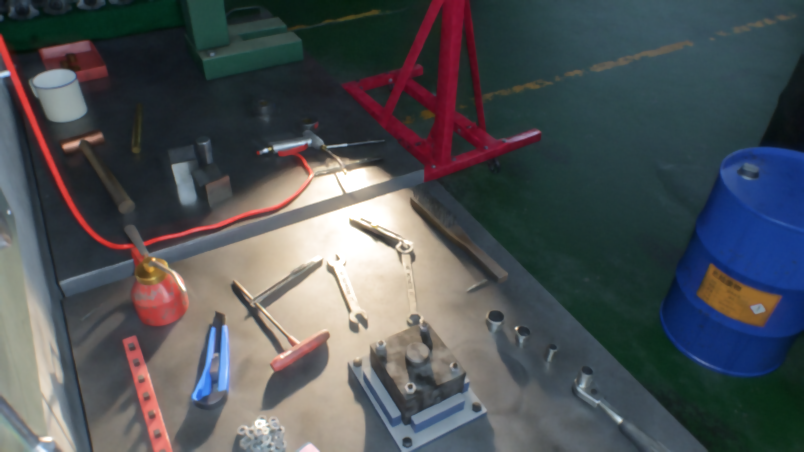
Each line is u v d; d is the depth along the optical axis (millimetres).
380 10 4191
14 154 1246
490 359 959
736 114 3250
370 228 1175
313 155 1368
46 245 1254
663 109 3270
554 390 919
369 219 1206
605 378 938
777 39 3998
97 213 1197
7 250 726
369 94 3306
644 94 3390
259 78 1633
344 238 1162
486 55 3707
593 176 2790
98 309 1014
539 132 2821
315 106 1531
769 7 4420
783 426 1845
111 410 873
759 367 1949
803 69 1991
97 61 1675
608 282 2282
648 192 2710
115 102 1518
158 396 892
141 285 958
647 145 2998
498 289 1073
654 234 2496
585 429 871
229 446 837
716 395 1921
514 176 2773
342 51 3694
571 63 3656
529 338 965
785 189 1760
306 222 1194
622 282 2284
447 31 2236
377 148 1396
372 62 3595
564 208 2608
